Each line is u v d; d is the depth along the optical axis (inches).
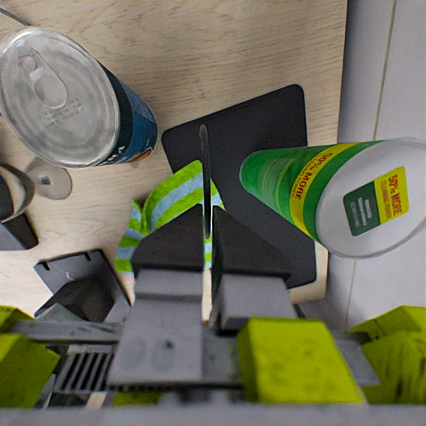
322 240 3.52
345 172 3.10
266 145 9.31
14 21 7.14
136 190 10.01
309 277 12.97
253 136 9.11
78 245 11.21
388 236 3.66
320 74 8.27
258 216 10.88
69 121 4.90
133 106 5.80
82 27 7.29
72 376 2.14
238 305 1.98
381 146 2.86
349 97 8.79
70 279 11.76
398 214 3.45
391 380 2.04
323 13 7.45
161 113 8.60
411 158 3.05
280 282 2.30
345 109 9.16
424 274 7.13
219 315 2.35
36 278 12.05
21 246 10.11
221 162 9.54
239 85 8.30
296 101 8.59
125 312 13.13
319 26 7.60
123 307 12.93
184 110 8.59
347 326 12.77
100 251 11.19
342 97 9.19
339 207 3.35
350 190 3.23
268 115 8.77
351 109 8.82
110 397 13.71
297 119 8.89
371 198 3.29
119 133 5.03
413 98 6.30
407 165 3.10
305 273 12.80
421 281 7.30
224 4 7.21
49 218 10.43
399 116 6.84
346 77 8.72
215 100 8.49
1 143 8.81
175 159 9.38
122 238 10.59
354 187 3.21
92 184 9.77
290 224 11.19
